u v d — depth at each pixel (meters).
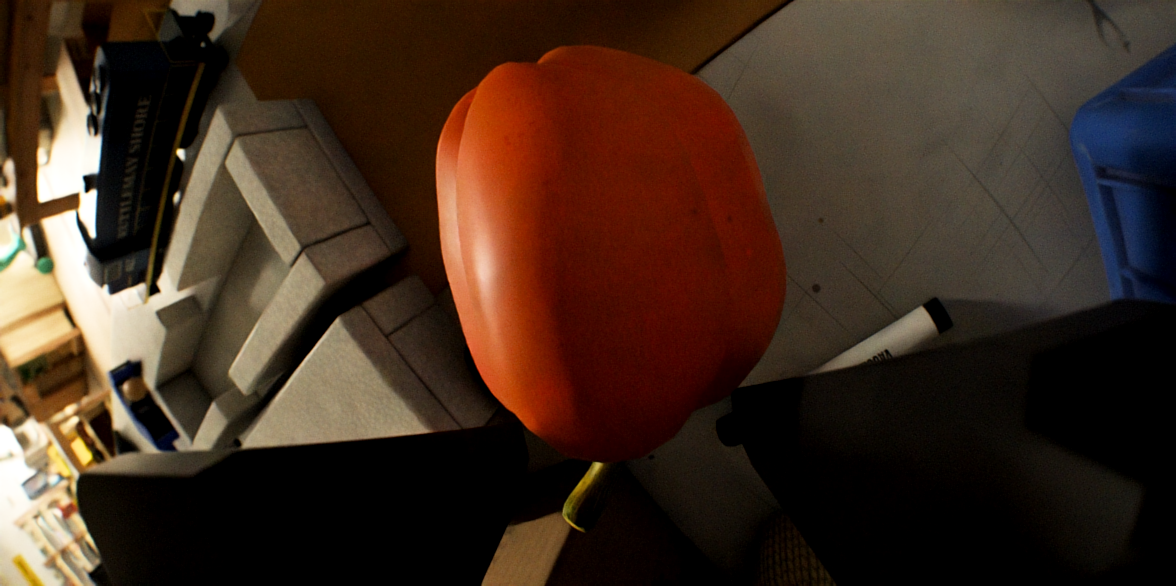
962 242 0.176
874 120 0.170
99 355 3.245
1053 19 0.124
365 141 0.244
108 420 2.806
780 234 0.202
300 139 0.221
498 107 0.071
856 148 0.177
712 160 0.074
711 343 0.075
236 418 0.327
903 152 0.171
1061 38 0.126
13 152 0.753
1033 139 0.148
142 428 0.507
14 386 2.680
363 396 0.229
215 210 0.226
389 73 0.222
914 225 0.181
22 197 0.906
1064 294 0.166
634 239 0.065
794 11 0.162
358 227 0.236
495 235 0.066
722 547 0.294
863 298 0.202
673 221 0.068
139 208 0.284
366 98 0.233
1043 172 0.151
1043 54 0.132
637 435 0.072
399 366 0.226
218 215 0.233
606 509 0.247
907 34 0.151
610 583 0.217
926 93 0.158
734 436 0.232
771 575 0.219
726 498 0.274
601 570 0.218
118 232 0.279
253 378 0.265
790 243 0.203
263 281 0.299
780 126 0.183
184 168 0.310
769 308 0.081
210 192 0.208
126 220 0.279
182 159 0.307
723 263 0.076
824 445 0.059
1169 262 0.104
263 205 0.196
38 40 0.622
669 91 0.073
